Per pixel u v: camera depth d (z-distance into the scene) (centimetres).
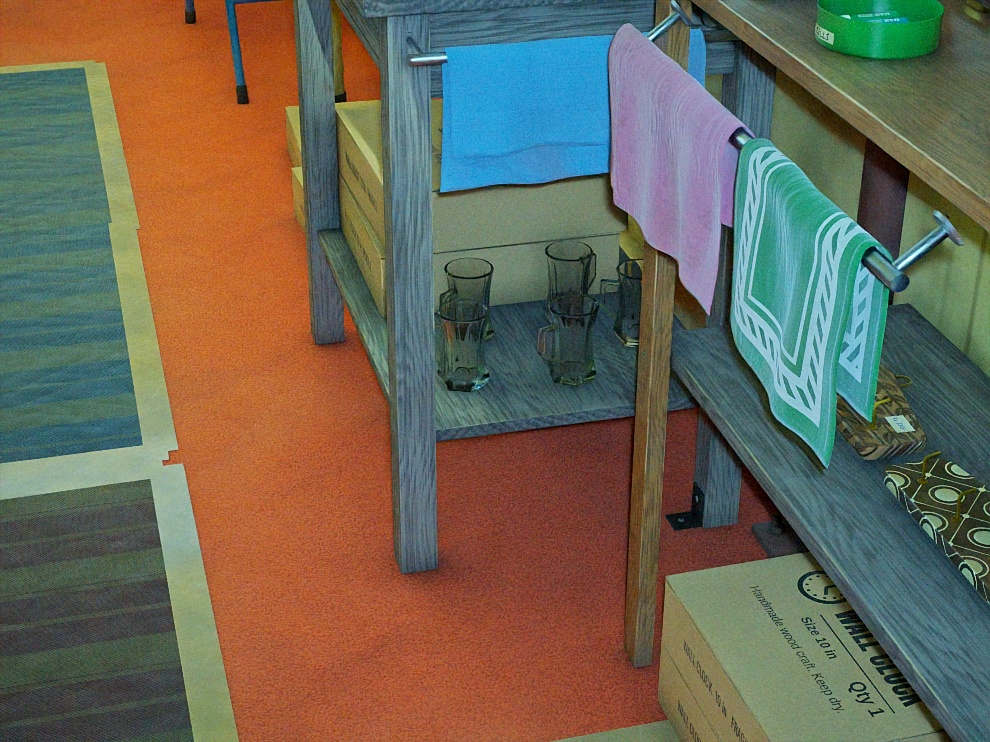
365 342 229.4
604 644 203.6
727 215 147.4
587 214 235.9
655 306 176.9
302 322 278.3
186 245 304.9
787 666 171.6
